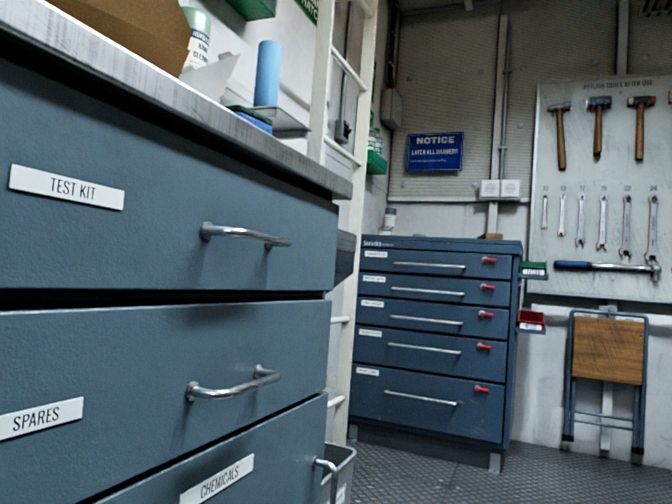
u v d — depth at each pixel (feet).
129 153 1.247
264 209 1.872
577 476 6.408
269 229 1.914
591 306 7.506
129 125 1.242
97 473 1.201
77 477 1.147
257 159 1.817
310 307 2.298
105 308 1.206
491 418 6.319
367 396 6.997
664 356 7.080
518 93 8.104
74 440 1.135
